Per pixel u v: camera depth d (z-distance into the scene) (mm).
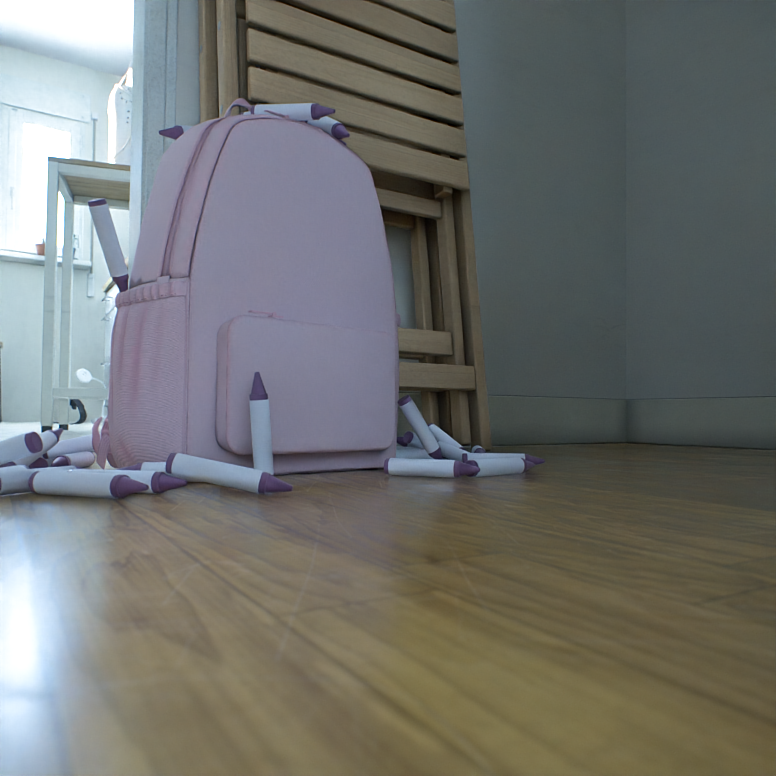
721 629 182
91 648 163
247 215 616
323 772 107
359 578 235
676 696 138
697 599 212
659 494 505
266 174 630
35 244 4376
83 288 4567
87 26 4118
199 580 230
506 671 150
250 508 409
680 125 1465
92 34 4205
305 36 951
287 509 406
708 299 1398
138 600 205
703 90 1419
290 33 939
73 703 132
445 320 1093
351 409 657
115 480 439
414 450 823
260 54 907
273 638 171
